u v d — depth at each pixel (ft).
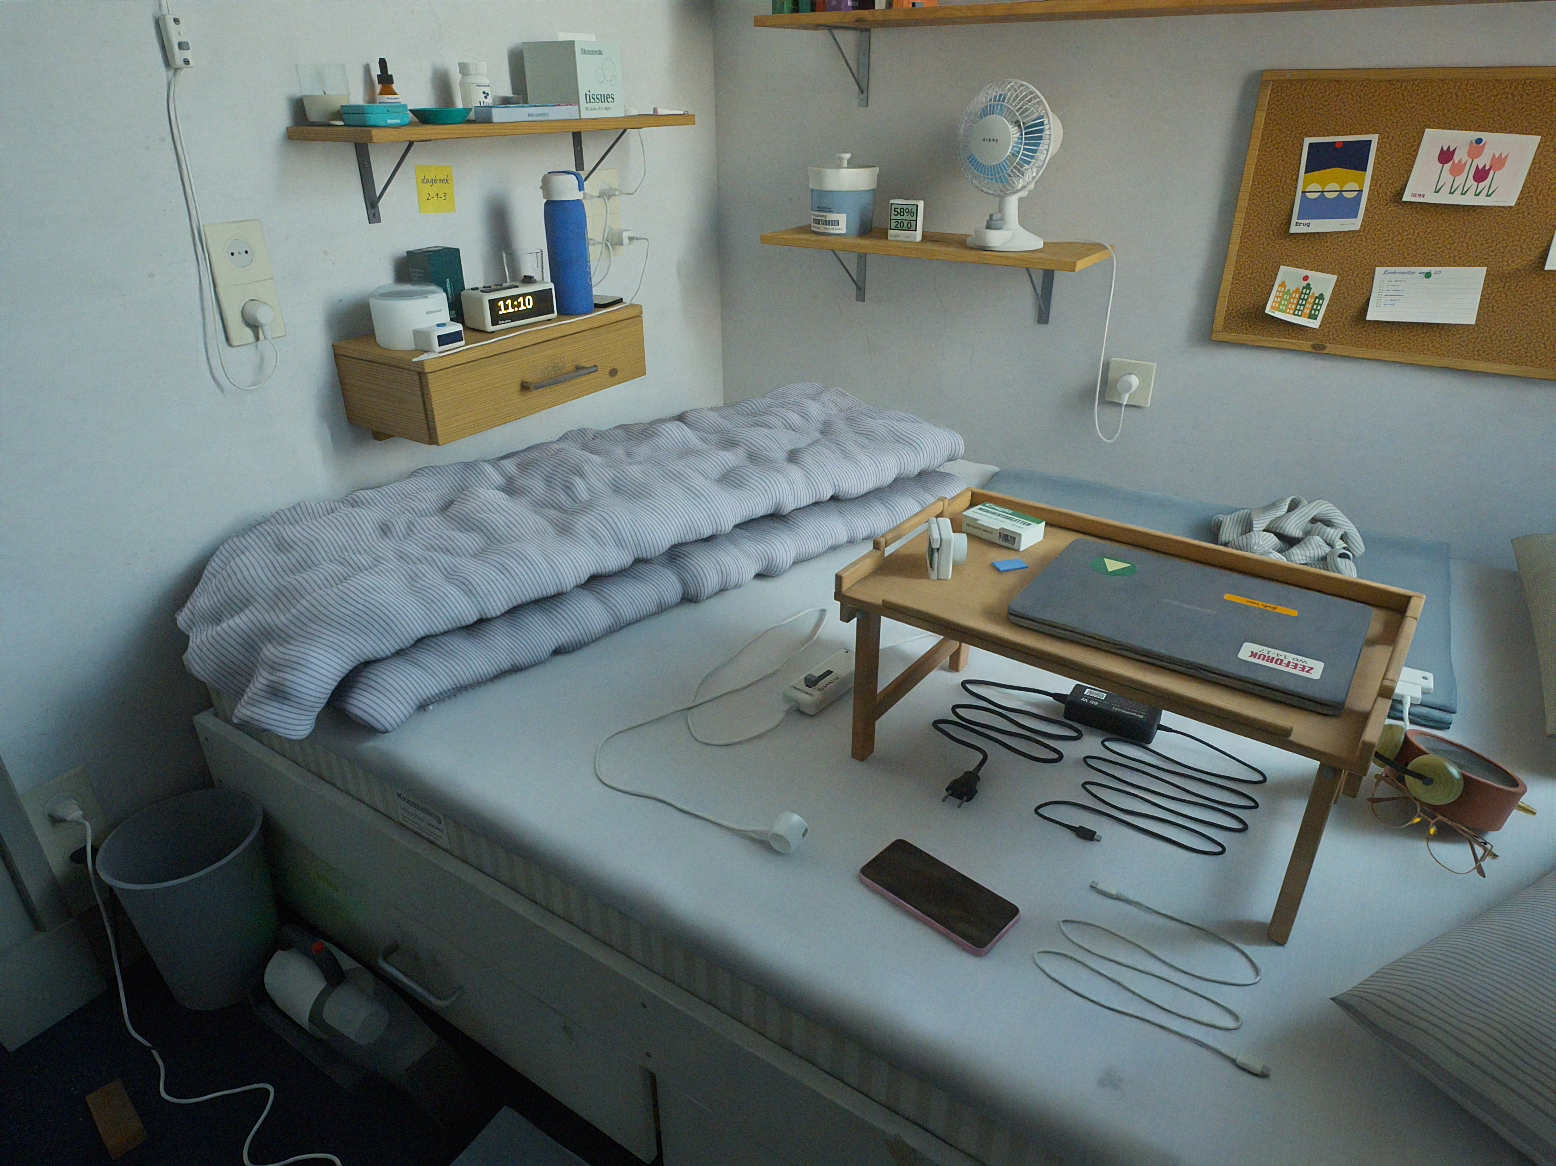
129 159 4.177
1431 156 4.978
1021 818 3.554
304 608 3.963
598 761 3.843
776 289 7.512
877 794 3.680
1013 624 3.280
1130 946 3.021
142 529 4.599
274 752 4.654
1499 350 5.125
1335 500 5.877
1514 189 4.820
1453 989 2.487
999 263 5.743
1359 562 5.258
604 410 7.037
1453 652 4.552
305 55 4.676
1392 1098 2.563
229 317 4.645
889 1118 2.985
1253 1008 2.818
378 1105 4.325
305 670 3.782
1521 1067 2.313
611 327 5.802
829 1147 3.156
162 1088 4.390
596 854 3.437
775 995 3.024
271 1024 4.661
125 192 4.195
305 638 3.876
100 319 4.237
